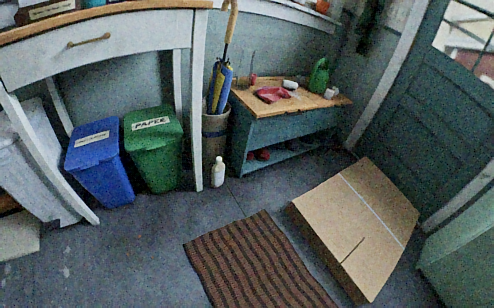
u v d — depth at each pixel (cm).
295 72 123.8
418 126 95.9
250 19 79.0
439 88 74.9
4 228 36.4
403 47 84.5
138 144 60.7
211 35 75.8
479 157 57.9
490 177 50.7
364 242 77.9
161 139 65.0
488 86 43.9
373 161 133.8
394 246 77.4
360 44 111.6
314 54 119.9
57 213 49.6
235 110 88.1
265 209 95.2
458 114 67.6
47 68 22.2
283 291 65.5
